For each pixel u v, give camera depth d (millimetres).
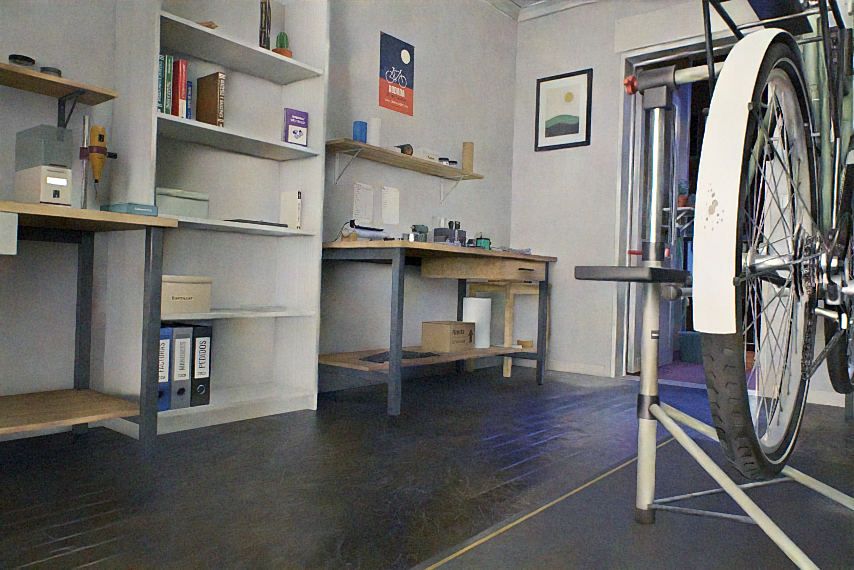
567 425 2643
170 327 2436
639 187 4280
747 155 722
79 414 1858
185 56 2593
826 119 1033
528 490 1790
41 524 1440
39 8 2182
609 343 4123
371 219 3484
